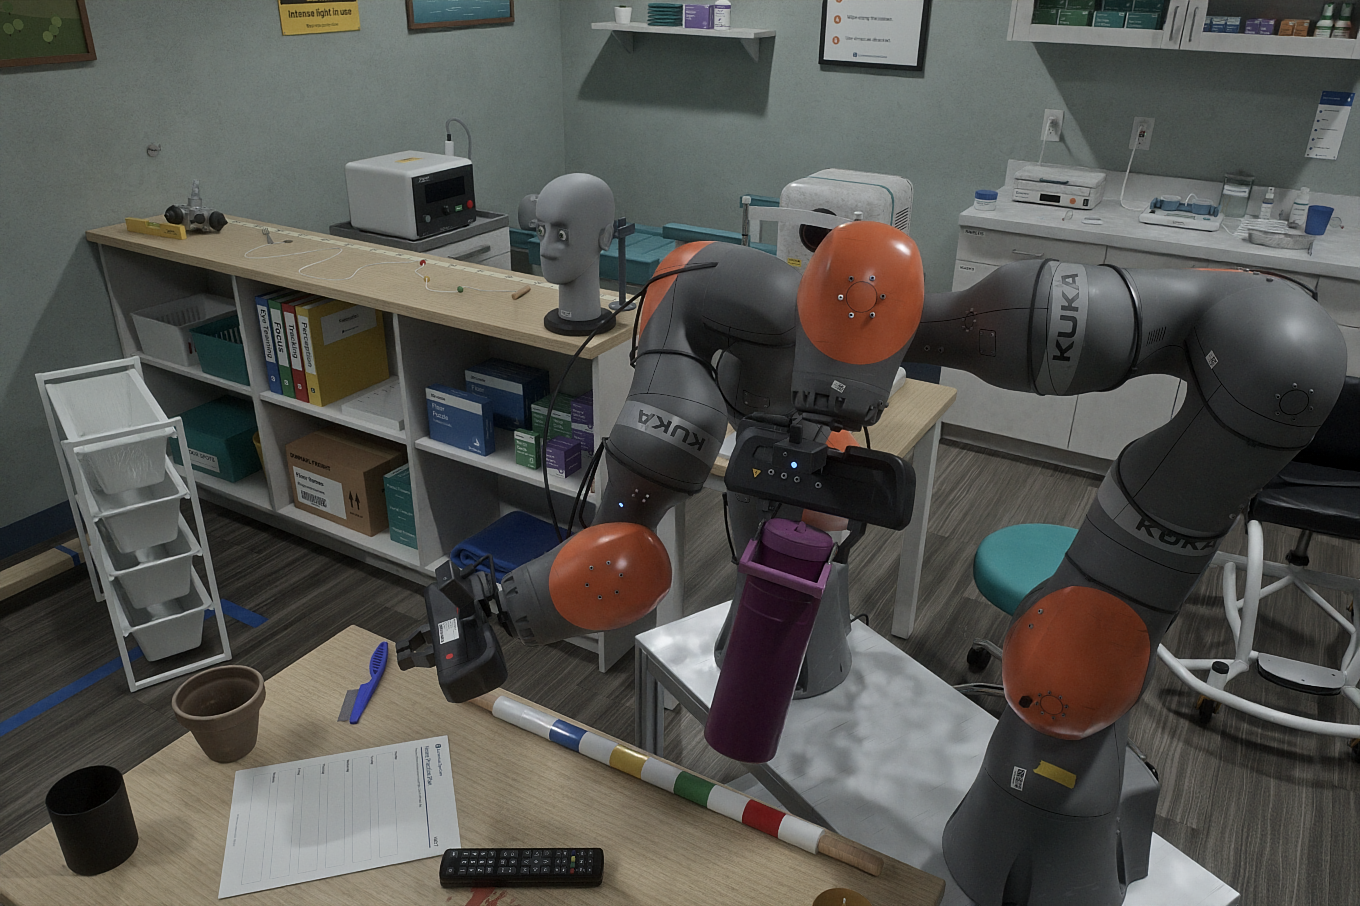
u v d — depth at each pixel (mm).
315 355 2951
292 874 1247
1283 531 3485
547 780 1396
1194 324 1051
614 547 1250
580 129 5049
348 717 1500
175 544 2792
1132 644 1142
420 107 4257
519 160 4868
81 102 3093
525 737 1471
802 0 4267
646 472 1278
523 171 4912
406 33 4102
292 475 3230
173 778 1389
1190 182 3770
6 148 2946
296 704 1527
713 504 3594
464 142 4525
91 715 2571
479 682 1200
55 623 2913
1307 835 2280
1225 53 3588
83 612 2963
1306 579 2719
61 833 1215
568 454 2623
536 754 1441
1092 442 3736
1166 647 2891
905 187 2325
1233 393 981
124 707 2600
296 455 3180
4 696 2630
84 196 3166
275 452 3207
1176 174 3802
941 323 1132
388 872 1254
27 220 3040
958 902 1370
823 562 1046
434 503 2954
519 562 2885
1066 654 1160
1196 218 3498
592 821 1332
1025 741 1328
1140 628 1138
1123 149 3861
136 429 2417
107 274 3259
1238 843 2256
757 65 4469
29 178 3018
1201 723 2607
